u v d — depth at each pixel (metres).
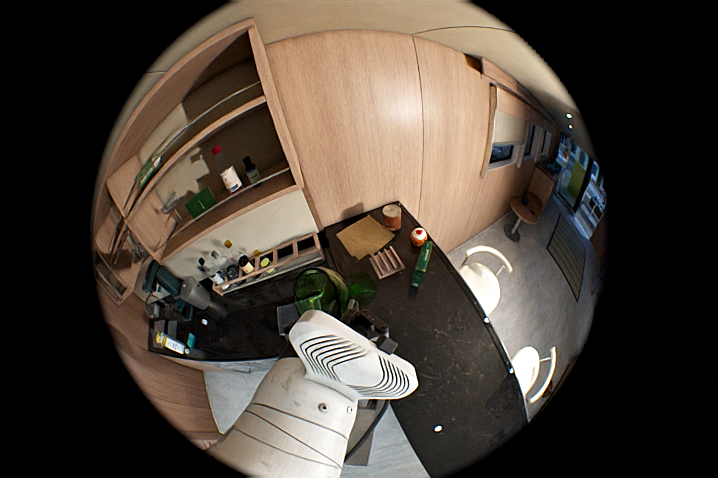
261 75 0.213
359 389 0.075
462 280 0.580
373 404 0.466
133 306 0.446
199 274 0.798
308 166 0.676
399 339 0.496
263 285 0.829
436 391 0.329
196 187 0.502
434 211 1.164
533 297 1.022
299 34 0.255
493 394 0.220
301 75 0.404
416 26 0.212
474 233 1.760
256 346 0.598
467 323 0.462
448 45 0.324
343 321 0.186
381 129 0.655
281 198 0.719
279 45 0.277
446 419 0.231
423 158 0.824
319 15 0.152
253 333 0.645
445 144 0.794
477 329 0.432
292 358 0.097
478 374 0.313
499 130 0.773
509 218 1.856
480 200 1.320
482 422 0.146
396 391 0.071
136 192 0.240
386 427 0.705
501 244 1.632
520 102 0.533
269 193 0.438
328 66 0.404
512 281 1.279
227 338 0.621
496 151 3.516
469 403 0.244
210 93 0.292
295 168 0.406
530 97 0.432
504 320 1.054
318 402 0.062
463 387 0.302
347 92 0.503
